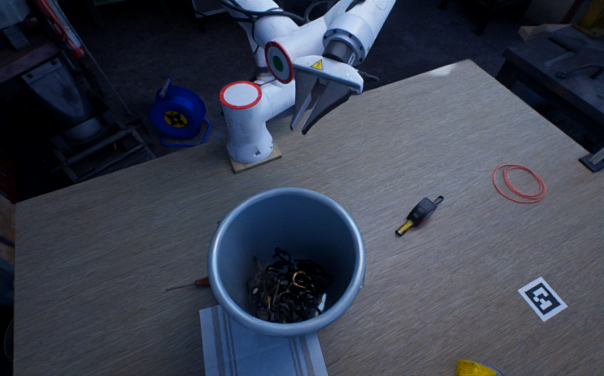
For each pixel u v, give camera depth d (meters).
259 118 0.925
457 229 0.928
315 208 0.678
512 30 3.287
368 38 0.521
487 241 0.909
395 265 0.861
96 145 1.815
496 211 0.966
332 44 0.516
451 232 0.922
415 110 1.212
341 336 0.758
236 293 0.663
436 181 1.025
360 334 0.761
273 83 0.928
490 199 0.991
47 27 1.545
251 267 0.786
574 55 1.607
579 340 0.766
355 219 0.938
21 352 0.722
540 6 3.266
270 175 1.021
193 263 0.850
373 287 0.826
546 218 0.957
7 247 1.602
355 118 1.179
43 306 0.779
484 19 3.111
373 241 0.900
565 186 1.027
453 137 1.137
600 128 1.419
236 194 0.977
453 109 1.221
